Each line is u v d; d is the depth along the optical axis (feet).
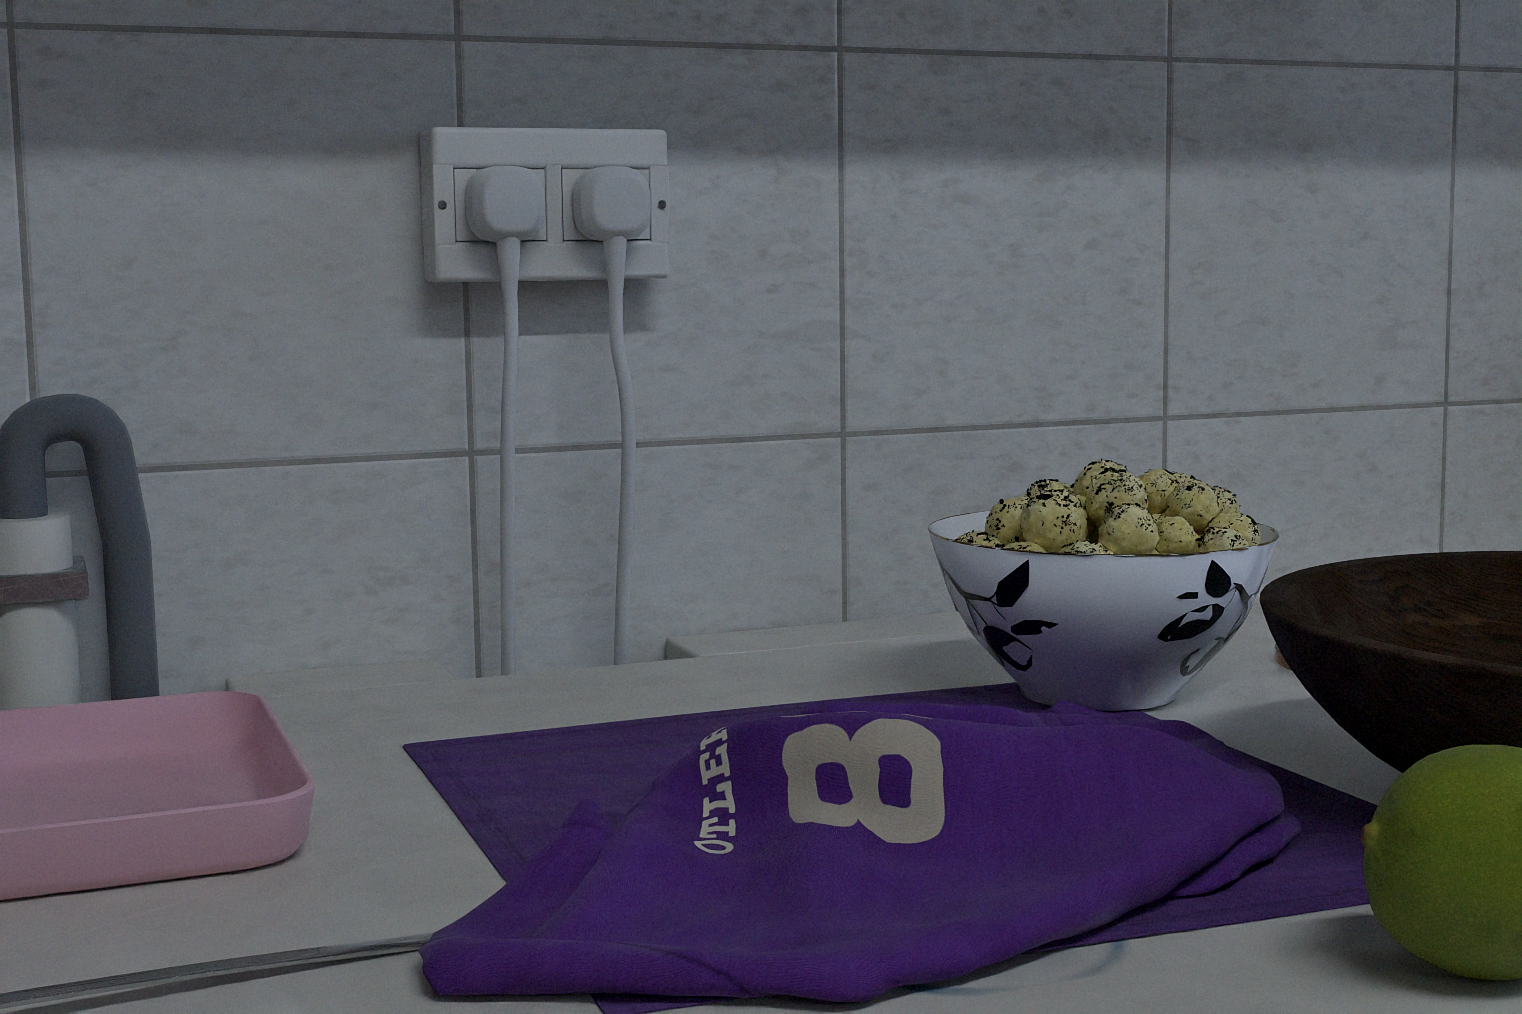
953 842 1.890
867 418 3.317
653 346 3.159
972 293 3.365
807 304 3.251
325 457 2.982
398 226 2.982
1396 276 3.699
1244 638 3.138
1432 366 3.756
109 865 1.928
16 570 2.691
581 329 3.110
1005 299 3.390
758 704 2.720
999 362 3.400
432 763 2.411
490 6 2.996
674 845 1.895
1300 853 2.002
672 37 3.110
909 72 3.272
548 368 3.097
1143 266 3.487
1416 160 3.685
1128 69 3.429
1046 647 2.561
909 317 3.325
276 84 2.890
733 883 1.848
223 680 2.963
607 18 3.067
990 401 3.402
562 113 3.058
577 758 2.426
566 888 1.854
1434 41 3.669
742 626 3.275
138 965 1.734
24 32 2.753
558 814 2.181
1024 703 2.686
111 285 2.836
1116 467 2.711
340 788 2.313
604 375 3.133
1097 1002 1.618
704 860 1.886
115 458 2.753
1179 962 1.707
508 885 1.858
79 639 2.877
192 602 2.932
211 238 2.881
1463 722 1.885
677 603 3.227
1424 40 3.660
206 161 2.866
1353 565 2.441
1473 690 1.855
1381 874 1.618
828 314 3.268
